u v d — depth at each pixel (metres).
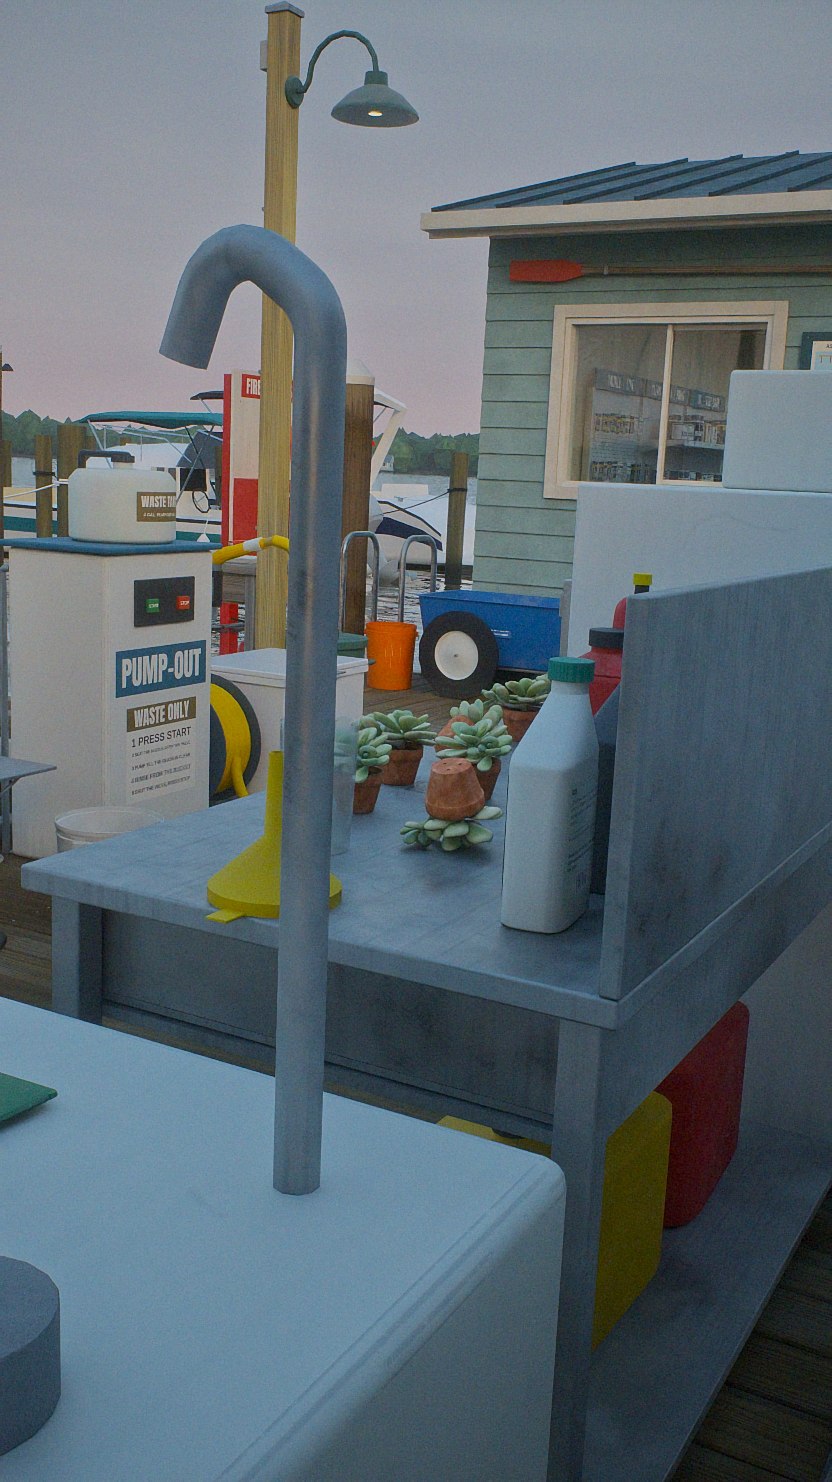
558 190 8.272
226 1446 0.666
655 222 7.239
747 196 6.897
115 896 1.263
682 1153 2.072
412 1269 0.820
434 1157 0.955
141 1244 0.834
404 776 1.703
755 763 1.289
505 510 8.383
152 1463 0.653
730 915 1.281
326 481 0.813
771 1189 2.227
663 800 1.064
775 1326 2.137
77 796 4.272
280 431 5.417
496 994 1.084
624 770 1.005
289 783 0.850
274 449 5.422
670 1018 1.240
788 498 2.364
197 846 1.403
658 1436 1.640
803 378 2.565
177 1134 0.972
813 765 1.503
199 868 1.328
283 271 0.799
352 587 9.145
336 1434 0.703
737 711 1.212
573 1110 1.089
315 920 0.865
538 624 7.650
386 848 1.426
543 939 1.167
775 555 2.389
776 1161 2.320
